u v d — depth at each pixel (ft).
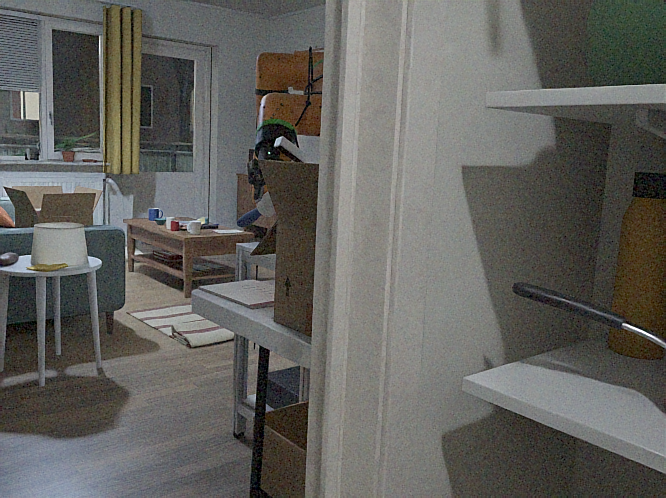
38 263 8.954
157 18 20.684
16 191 10.940
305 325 3.626
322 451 2.685
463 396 2.873
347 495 2.703
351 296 2.606
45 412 8.036
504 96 2.290
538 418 2.259
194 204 23.336
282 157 4.956
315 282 2.757
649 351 2.847
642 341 2.846
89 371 9.512
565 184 3.164
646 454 1.967
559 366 2.704
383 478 2.550
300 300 3.661
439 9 2.358
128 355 10.296
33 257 9.016
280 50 23.026
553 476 3.522
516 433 3.209
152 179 22.140
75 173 19.738
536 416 2.265
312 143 21.887
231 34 22.467
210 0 21.072
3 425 7.624
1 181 18.111
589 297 3.489
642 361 2.827
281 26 22.892
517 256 2.986
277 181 3.564
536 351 3.217
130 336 11.291
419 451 2.726
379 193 2.441
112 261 11.035
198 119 22.923
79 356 10.139
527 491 3.363
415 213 2.435
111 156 19.973
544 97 2.166
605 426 2.114
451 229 2.648
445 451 2.846
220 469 6.840
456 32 2.493
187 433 7.646
